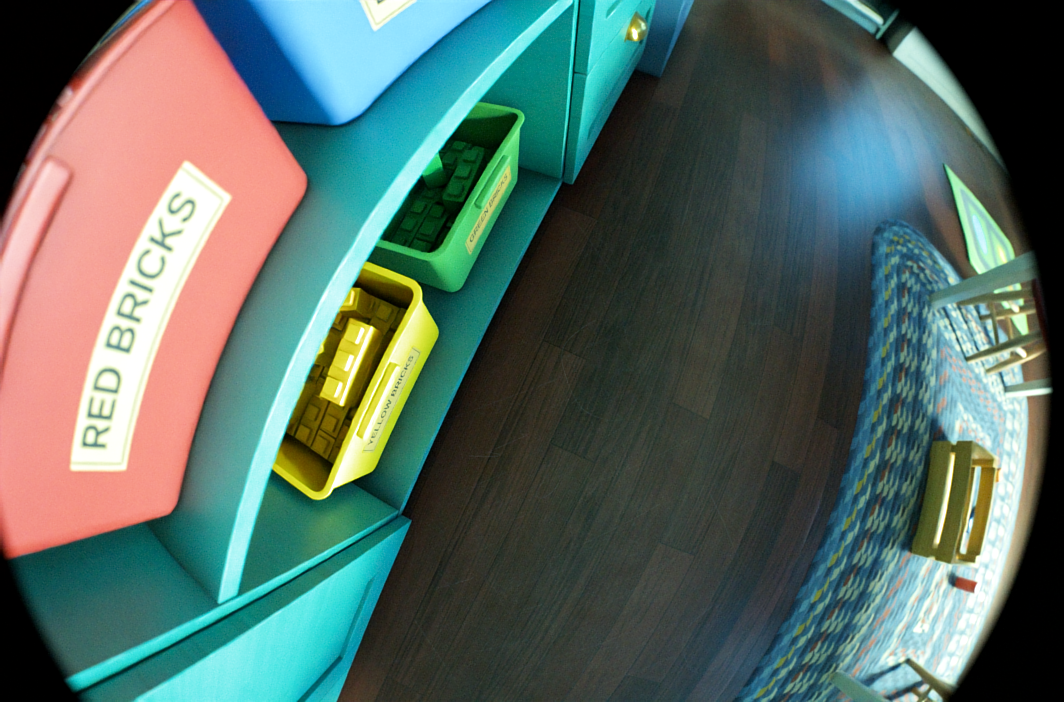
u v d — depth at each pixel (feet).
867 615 1.475
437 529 1.808
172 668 0.287
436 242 1.470
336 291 0.557
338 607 1.046
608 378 1.872
